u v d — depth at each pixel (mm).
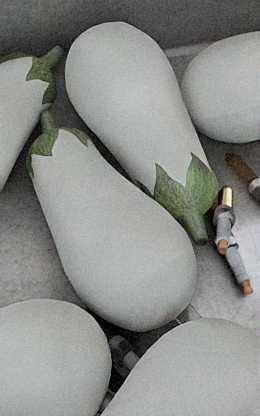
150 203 379
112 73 425
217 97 431
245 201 459
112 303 356
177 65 525
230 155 468
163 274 350
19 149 439
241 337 315
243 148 483
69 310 340
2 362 316
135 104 421
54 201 396
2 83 436
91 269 358
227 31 531
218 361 301
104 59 427
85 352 324
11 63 452
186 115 434
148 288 349
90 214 370
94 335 335
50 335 321
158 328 404
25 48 490
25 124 440
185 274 359
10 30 472
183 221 418
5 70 446
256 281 426
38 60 460
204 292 421
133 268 348
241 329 323
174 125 421
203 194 412
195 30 521
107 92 426
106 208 369
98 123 438
